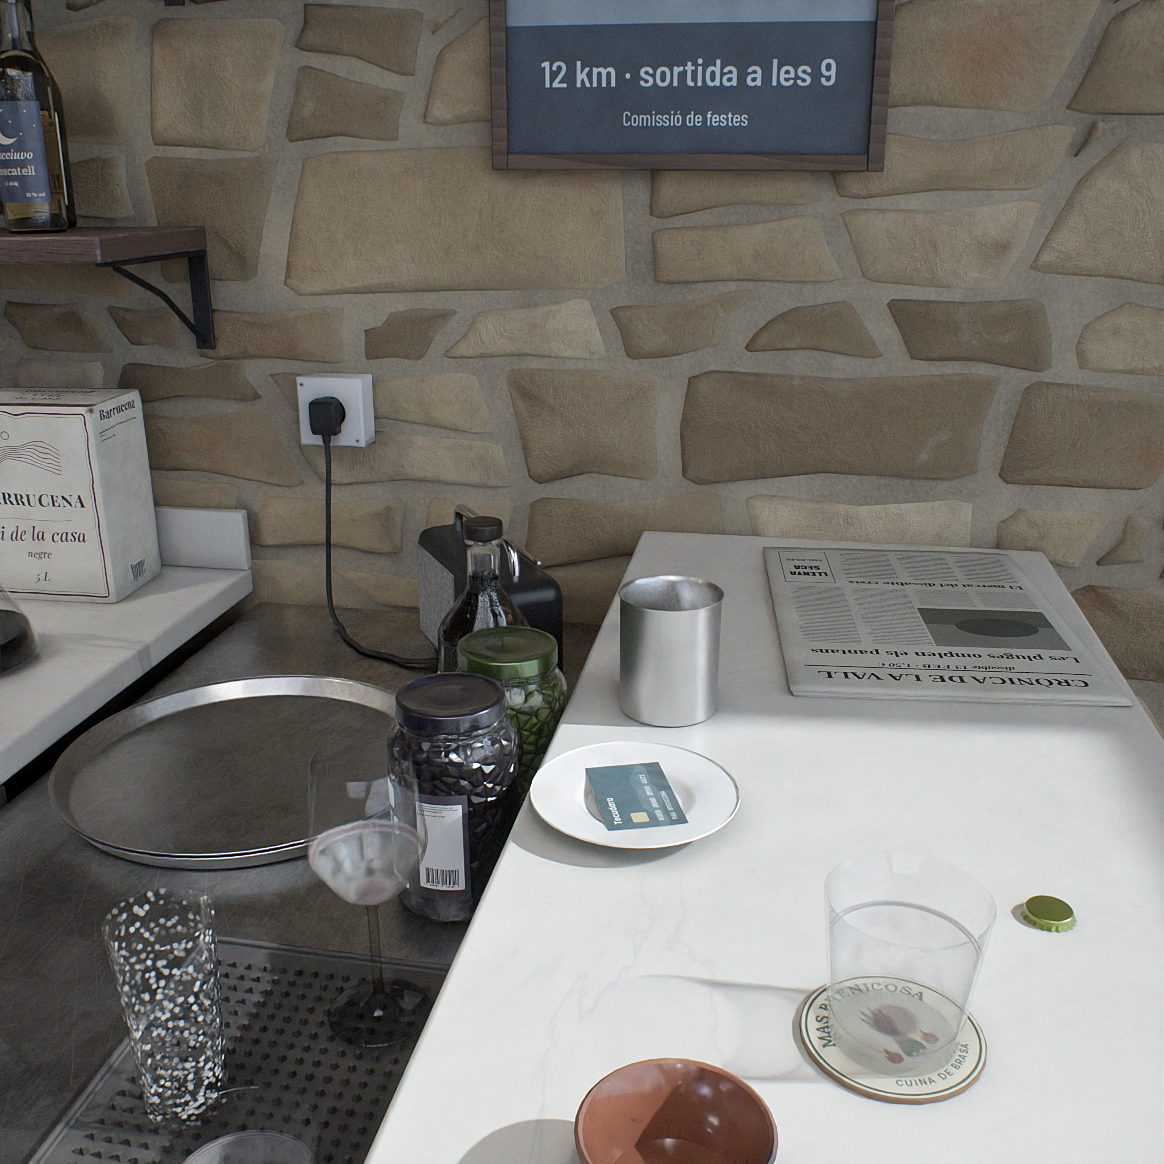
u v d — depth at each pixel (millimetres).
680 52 1237
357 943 861
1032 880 713
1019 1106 536
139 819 1015
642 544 1370
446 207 1350
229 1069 732
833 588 1207
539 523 1460
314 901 911
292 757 1126
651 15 1230
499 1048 575
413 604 1532
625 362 1384
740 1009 603
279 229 1404
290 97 1349
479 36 1280
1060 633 1090
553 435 1418
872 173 1259
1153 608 1362
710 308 1337
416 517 1497
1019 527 1358
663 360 1375
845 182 1269
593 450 1415
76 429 1335
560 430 1414
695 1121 511
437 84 1309
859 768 851
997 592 1196
